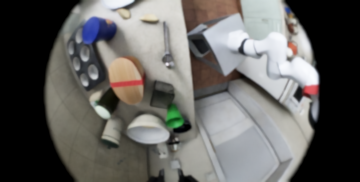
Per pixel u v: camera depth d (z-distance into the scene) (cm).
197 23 83.9
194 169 55.3
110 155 27.2
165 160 66.1
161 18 17.9
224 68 54.8
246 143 80.2
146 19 16.0
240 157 68.2
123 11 11.6
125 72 19.9
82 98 20.7
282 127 47.9
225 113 132.4
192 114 50.3
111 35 14.8
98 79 20.9
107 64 21.4
